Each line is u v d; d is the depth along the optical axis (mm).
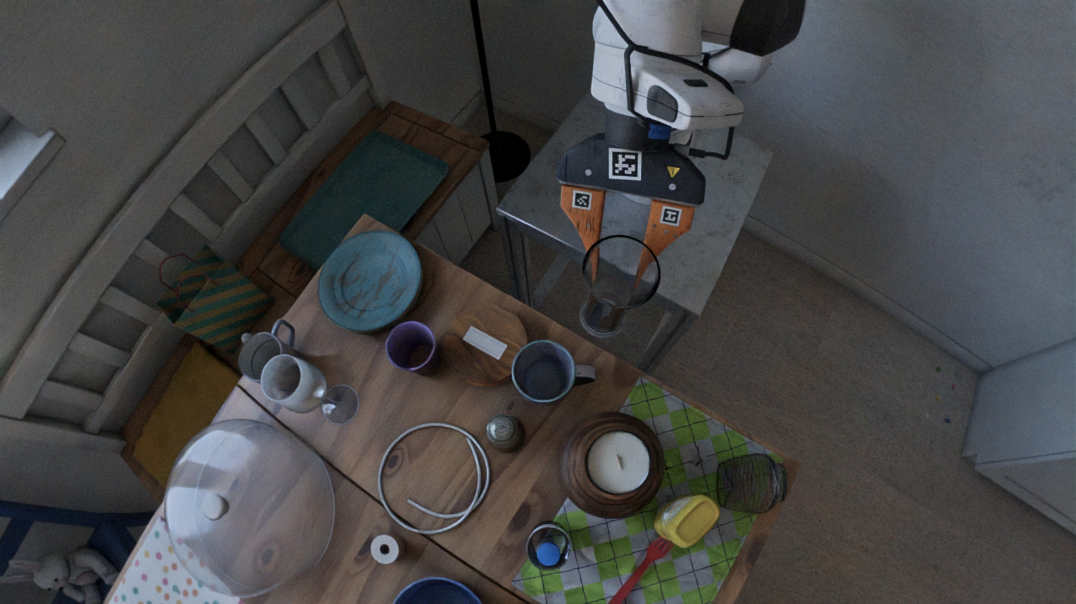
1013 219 935
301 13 963
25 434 732
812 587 1247
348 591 649
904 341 1507
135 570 648
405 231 1195
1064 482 980
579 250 856
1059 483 1000
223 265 927
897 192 1137
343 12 1013
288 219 1227
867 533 1290
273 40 942
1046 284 990
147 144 801
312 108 1122
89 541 948
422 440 730
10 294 653
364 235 824
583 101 982
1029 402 1123
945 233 1125
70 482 933
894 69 871
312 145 1247
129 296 887
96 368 909
